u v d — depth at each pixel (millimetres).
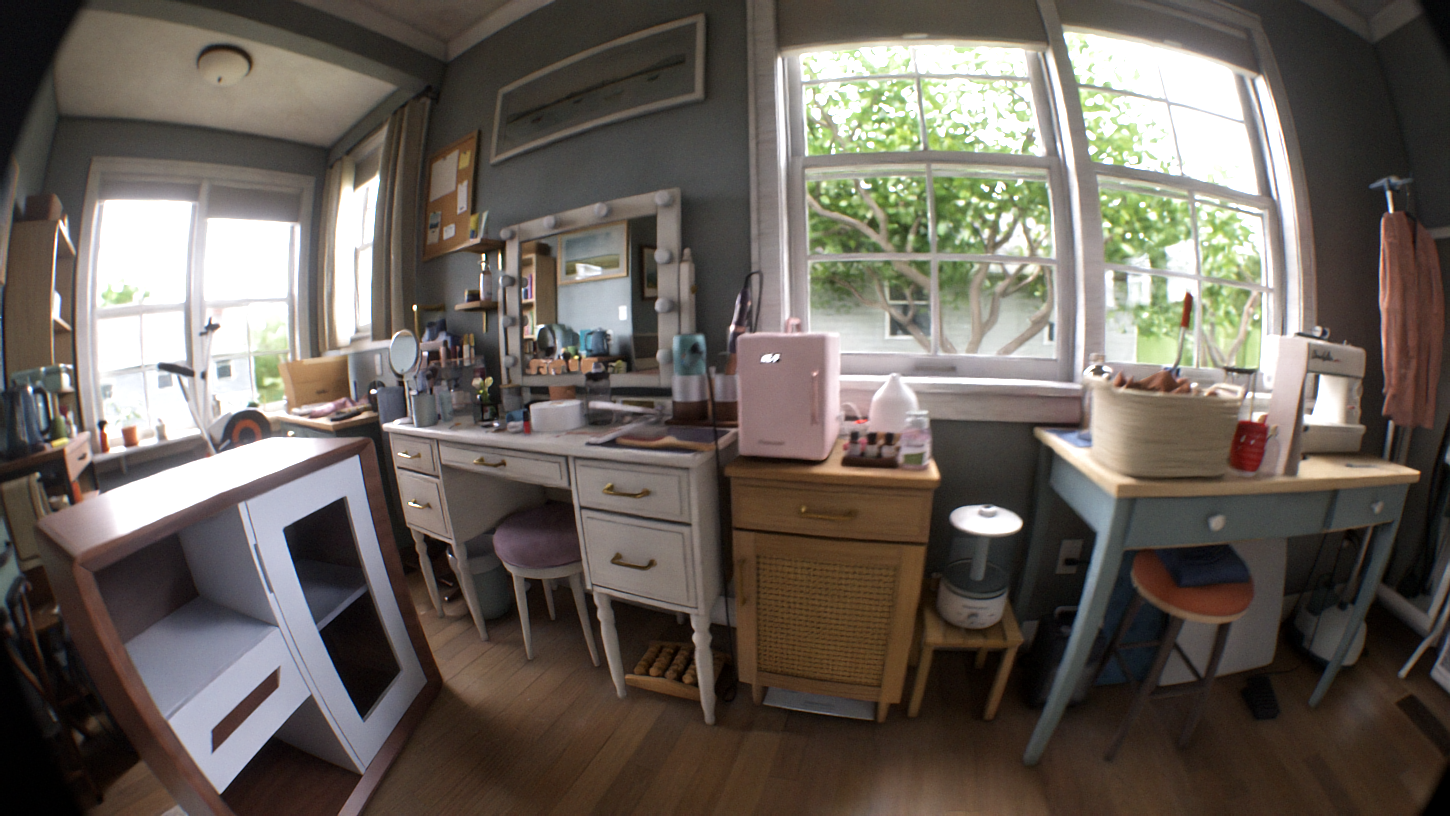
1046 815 571
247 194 1448
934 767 788
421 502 1182
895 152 1129
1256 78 597
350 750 560
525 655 1203
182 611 383
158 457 1034
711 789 778
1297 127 551
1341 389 508
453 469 1164
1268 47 501
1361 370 455
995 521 895
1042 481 1006
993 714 896
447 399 1210
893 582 852
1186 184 844
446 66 1498
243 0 444
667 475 868
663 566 910
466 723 869
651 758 862
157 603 326
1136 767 593
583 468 931
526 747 838
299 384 1597
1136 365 1012
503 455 1009
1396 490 300
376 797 545
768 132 1140
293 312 1990
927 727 921
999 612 896
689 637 1373
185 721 201
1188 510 548
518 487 1438
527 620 1173
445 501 1135
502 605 1403
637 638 1355
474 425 1146
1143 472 584
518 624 1364
